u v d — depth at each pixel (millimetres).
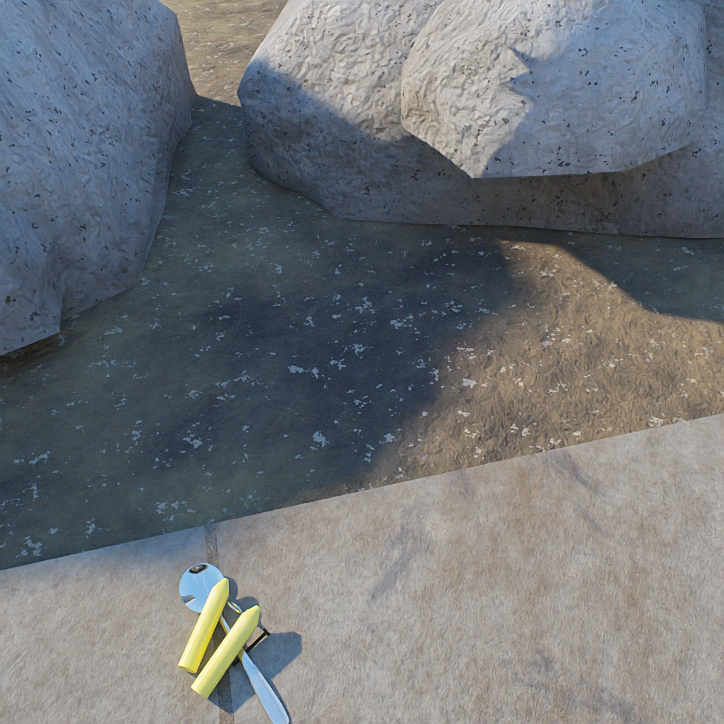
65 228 930
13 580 670
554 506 721
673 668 601
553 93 869
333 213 1147
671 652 611
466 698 585
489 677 598
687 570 667
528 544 689
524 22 843
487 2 919
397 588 658
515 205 1093
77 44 1040
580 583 659
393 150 1071
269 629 631
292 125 1120
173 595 656
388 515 716
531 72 863
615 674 598
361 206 1127
